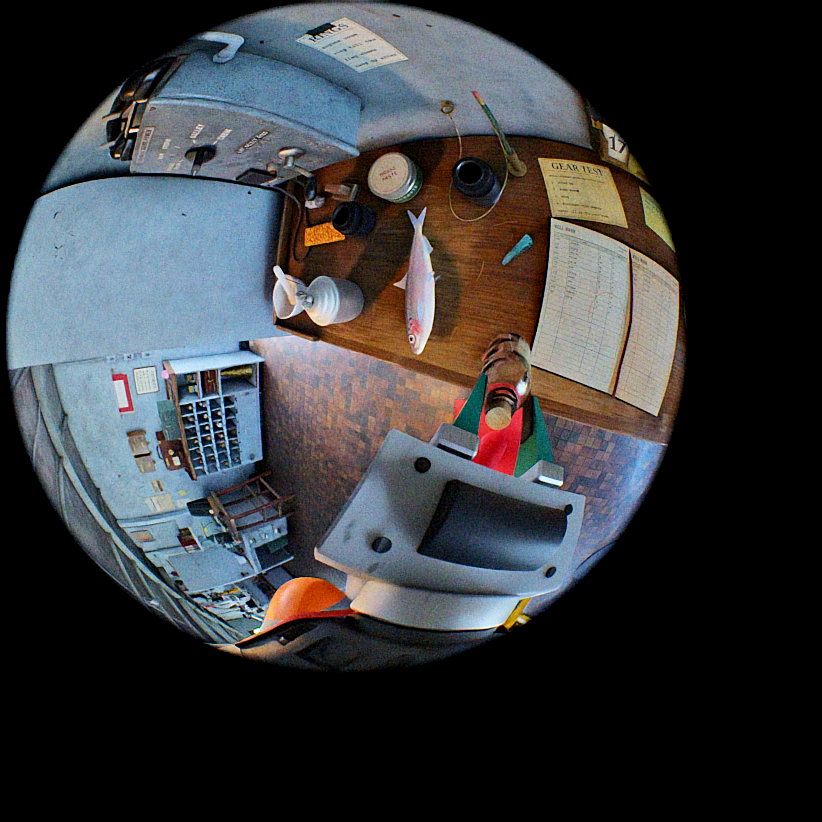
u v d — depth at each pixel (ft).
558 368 0.928
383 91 0.828
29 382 1.800
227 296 2.371
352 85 0.798
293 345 7.385
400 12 0.182
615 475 1.917
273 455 9.047
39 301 0.863
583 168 0.641
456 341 1.328
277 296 2.121
